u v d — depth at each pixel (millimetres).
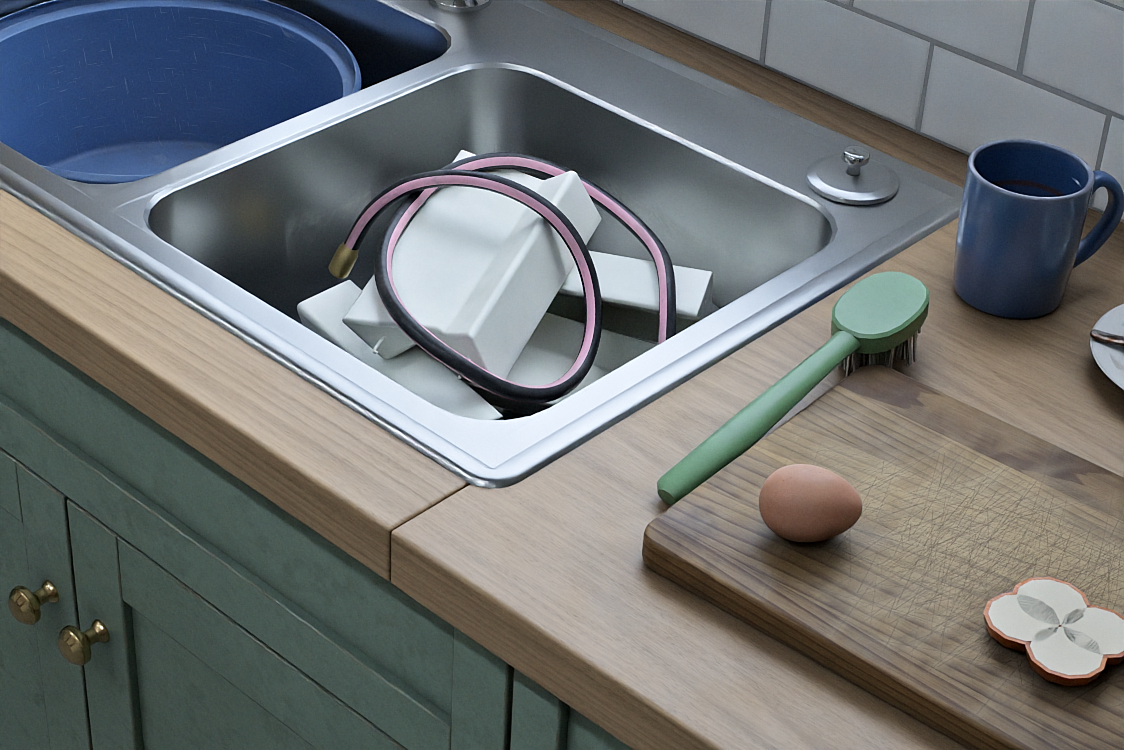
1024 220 1353
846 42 1625
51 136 1830
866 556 1158
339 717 1396
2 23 1774
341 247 1556
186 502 1441
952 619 1118
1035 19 1499
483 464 1238
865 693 1097
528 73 1668
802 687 1098
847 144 1586
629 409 1291
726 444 1233
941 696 1069
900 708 1085
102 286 1380
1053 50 1498
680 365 1331
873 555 1159
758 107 1630
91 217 1447
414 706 1324
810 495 1139
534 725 1239
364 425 1269
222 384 1296
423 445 1249
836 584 1137
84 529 1547
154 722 1612
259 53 1832
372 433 1262
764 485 1156
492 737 1275
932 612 1122
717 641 1125
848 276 1431
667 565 1158
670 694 1089
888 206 1514
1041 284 1383
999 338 1383
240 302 1369
